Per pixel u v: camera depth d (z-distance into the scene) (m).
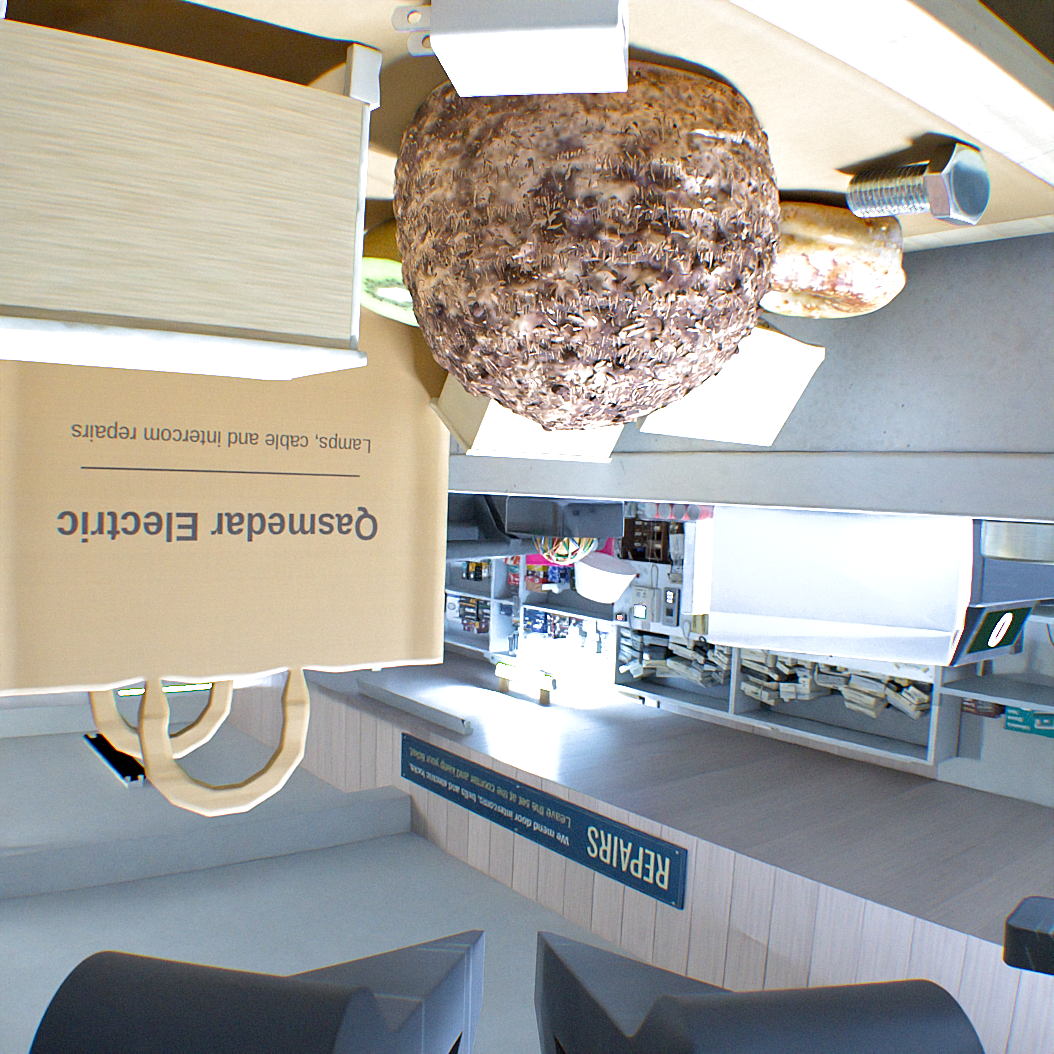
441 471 0.582
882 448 0.463
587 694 6.480
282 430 0.521
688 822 3.963
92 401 0.458
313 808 5.171
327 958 3.899
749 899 3.553
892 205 0.307
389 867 4.950
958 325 0.428
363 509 0.554
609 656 6.153
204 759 6.697
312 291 0.234
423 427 0.575
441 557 0.585
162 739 0.489
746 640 0.616
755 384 0.429
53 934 3.861
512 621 6.875
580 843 4.303
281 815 5.025
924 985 0.062
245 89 0.219
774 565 0.606
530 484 0.681
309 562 0.536
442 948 0.110
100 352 0.226
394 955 0.104
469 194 0.249
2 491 0.434
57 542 0.451
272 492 0.520
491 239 0.248
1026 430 0.403
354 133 0.238
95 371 0.457
